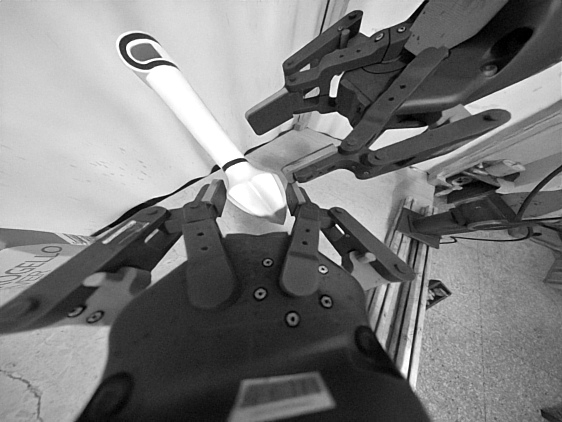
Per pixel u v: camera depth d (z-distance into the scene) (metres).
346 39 0.083
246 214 0.372
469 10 0.050
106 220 0.302
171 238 0.073
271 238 0.061
